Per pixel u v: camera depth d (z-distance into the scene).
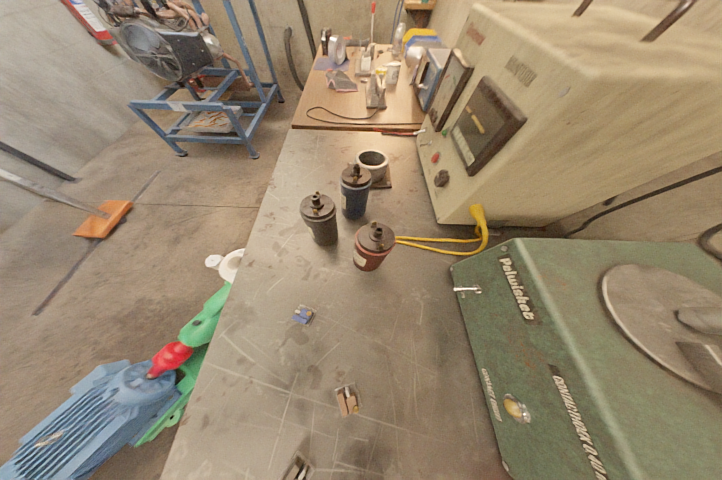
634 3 0.304
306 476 0.199
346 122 0.585
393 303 0.298
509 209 0.313
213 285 1.171
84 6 1.584
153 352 0.979
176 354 0.783
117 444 0.671
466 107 0.265
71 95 1.631
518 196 0.278
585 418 0.135
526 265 0.184
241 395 0.235
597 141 0.188
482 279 0.242
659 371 0.137
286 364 0.253
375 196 0.420
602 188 0.256
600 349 0.143
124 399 0.657
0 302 1.092
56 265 1.218
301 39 2.179
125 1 1.152
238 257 0.817
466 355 0.263
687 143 0.188
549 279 0.173
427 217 0.392
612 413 0.124
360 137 0.543
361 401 0.234
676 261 0.185
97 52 1.784
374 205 0.406
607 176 0.234
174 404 0.824
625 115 0.163
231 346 0.262
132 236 1.344
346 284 0.313
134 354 0.973
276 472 0.202
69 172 1.637
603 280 0.168
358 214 0.365
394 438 0.218
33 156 1.449
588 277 0.174
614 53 0.159
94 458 0.611
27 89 1.410
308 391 0.238
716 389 0.125
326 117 0.598
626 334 0.146
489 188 0.262
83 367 0.940
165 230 1.377
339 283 0.313
